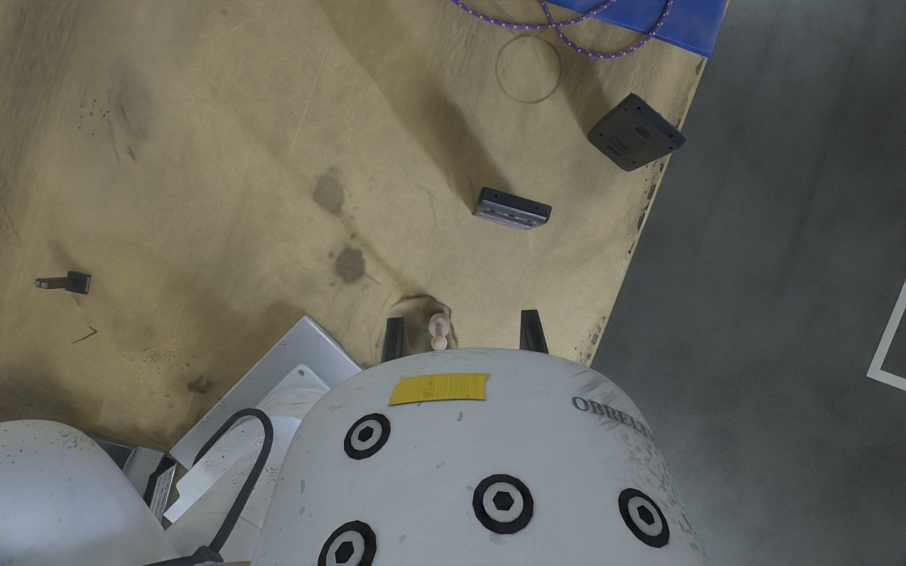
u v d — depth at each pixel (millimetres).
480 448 65
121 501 193
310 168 433
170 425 442
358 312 443
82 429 438
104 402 439
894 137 1230
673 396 1249
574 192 444
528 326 109
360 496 62
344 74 429
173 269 434
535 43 434
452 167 438
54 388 436
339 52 428
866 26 1209
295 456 77
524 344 111
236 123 428
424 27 429
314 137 431
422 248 442
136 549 187
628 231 449
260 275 437
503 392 73
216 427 430
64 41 417
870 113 1223
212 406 443
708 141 1210
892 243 1247
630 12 432
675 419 1253
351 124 432
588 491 62
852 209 1237
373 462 66
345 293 441
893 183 1237
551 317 451
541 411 71
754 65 1203
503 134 438
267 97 428
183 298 436
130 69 421
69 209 427
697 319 1238
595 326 453
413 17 428
